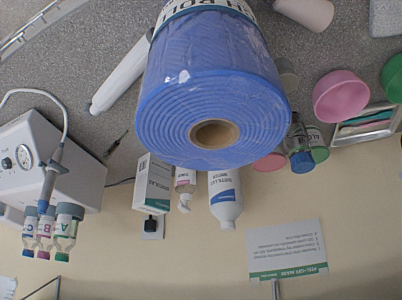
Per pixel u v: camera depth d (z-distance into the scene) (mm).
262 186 682
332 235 544
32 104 461
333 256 515
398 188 534
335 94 466
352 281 464
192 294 575
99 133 570
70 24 317
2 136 464
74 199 536
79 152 586
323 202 597
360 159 620
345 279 474
